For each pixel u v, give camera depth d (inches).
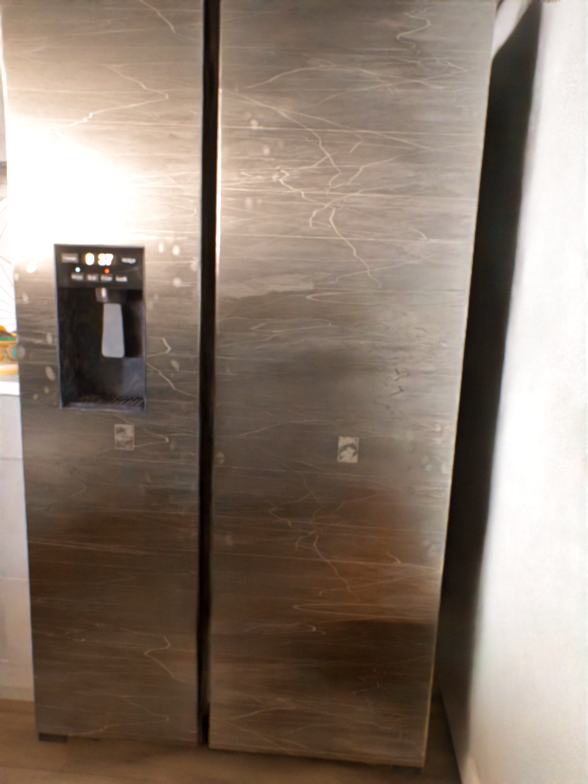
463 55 46.48
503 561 51.84
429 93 47.16
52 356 53.35
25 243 51.59
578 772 34.95
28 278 52.15
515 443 50.25
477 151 47.73
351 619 56.25
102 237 51.04
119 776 61.23
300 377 52.19
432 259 49.55
